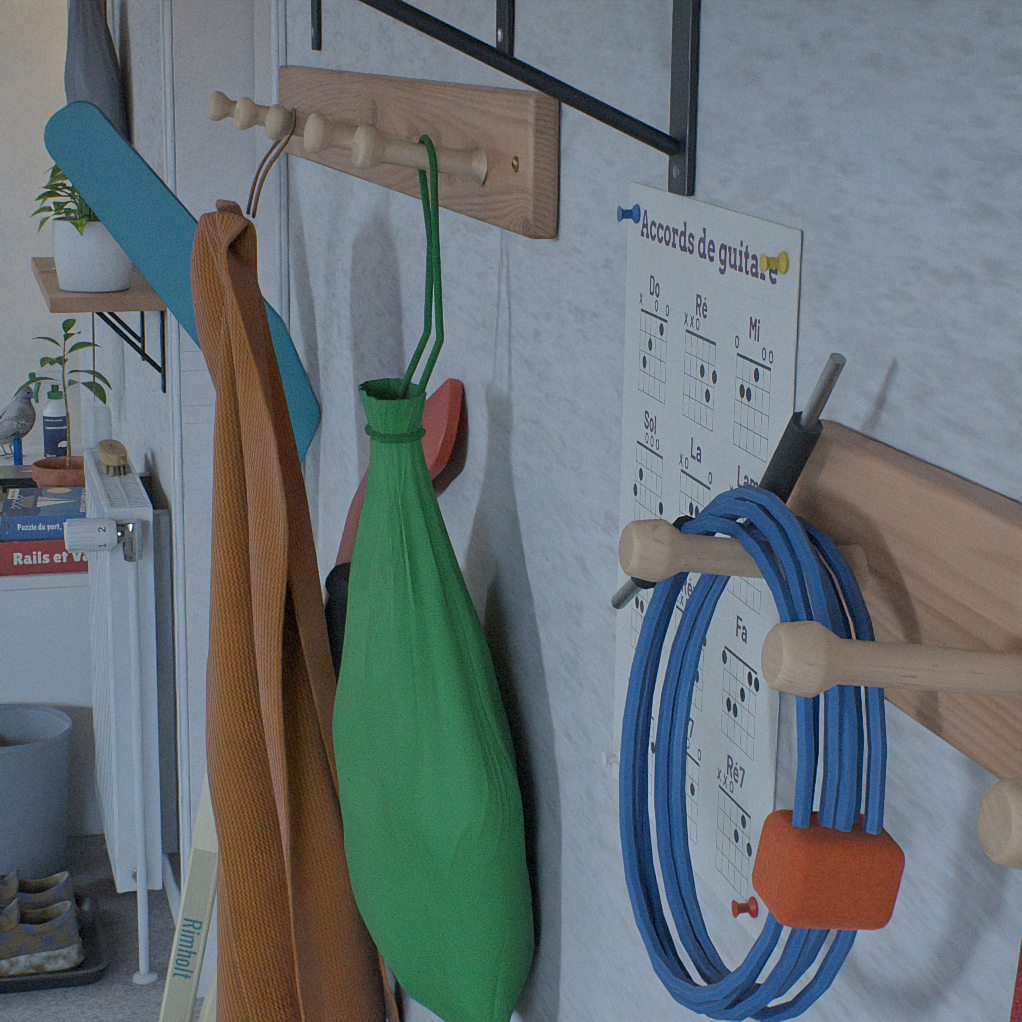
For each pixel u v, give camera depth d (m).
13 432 4.655
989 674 0.600
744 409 0.877
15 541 3.674
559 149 1.124
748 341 0.869
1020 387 0.655
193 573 3.023
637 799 0.820
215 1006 1.830
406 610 1.188
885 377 0.748
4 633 3.681
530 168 1.118
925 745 0.731
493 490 1.293
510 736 1.220
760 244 0.852
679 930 0.783
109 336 4.185
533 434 1.199
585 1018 1.152
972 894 0.702
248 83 2.898
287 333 1.850
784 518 0.708
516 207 1.144
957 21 0.683
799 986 0.852
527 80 0.905
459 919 1.163
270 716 1.509
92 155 1.823
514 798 1.171
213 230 1.535
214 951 3.154
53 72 5.561
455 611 1.186
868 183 0.754
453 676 1.165
